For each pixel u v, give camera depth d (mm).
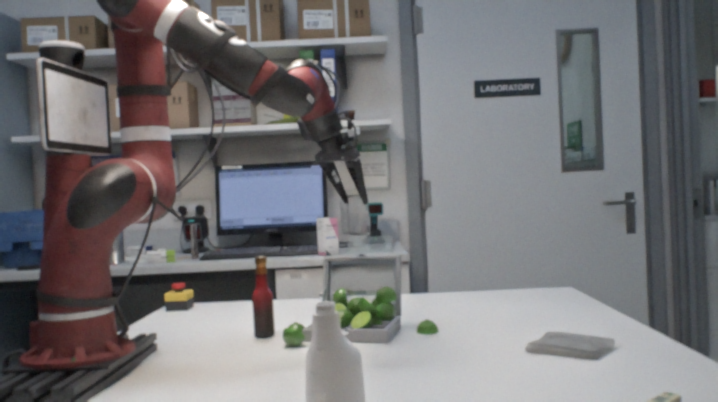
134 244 2934
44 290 1228
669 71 2913
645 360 1222
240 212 2786
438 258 2964
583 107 4048
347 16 2707
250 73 1299
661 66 2952
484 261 2966
